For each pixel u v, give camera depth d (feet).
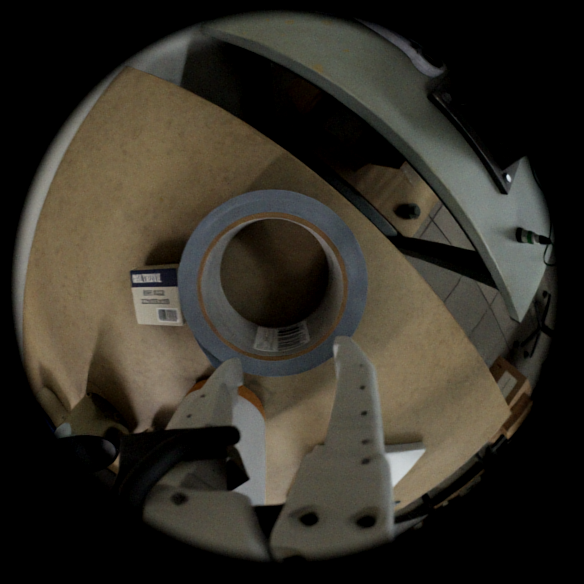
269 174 0.554
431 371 0.693
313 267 0.609
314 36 0.534
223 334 0.496
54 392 0.742
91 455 0.571
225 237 0.481
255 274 0.611
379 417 0.191
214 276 0.559
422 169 0.717
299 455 0.771
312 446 0.759
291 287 0.620
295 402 0.704
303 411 0.714
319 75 0.598
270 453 0.767
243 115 1.781
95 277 0.606
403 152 0.719
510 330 3.767
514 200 0.672
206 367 0.673
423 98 0.593
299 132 2.029
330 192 0.566
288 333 0.596
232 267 0.606
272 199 0.429
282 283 0.617
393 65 0.560
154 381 0.689
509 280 0.759
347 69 0.578
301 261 0.605
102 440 0.606
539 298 3.614
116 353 0.667
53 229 0.560
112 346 0.661
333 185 2.221
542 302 3.649
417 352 0.673
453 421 0.771
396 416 0.735
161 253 0.595
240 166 0.548
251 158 0.544
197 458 0.172
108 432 0.617
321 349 0.498
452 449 0.833
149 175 0.543
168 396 0.703
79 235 0.572
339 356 0.280
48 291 0.613
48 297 0.619
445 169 0.662
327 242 0.447
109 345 0.660
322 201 0.571
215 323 0.494
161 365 0.674
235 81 1.209
